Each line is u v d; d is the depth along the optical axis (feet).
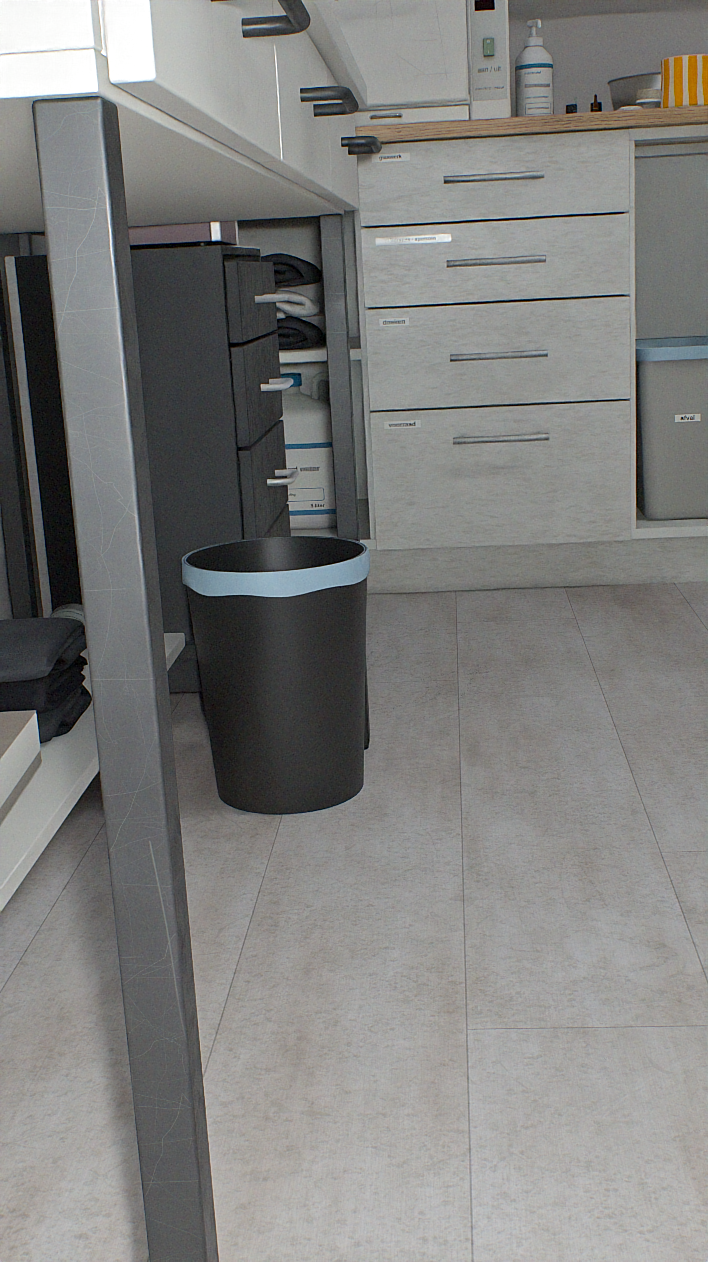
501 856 4.600
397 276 7.758
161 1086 1.898
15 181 2.801
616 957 3.896
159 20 1.621
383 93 8.080
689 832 4.710
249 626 4.844
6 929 4.268
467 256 7.709
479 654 6.997
